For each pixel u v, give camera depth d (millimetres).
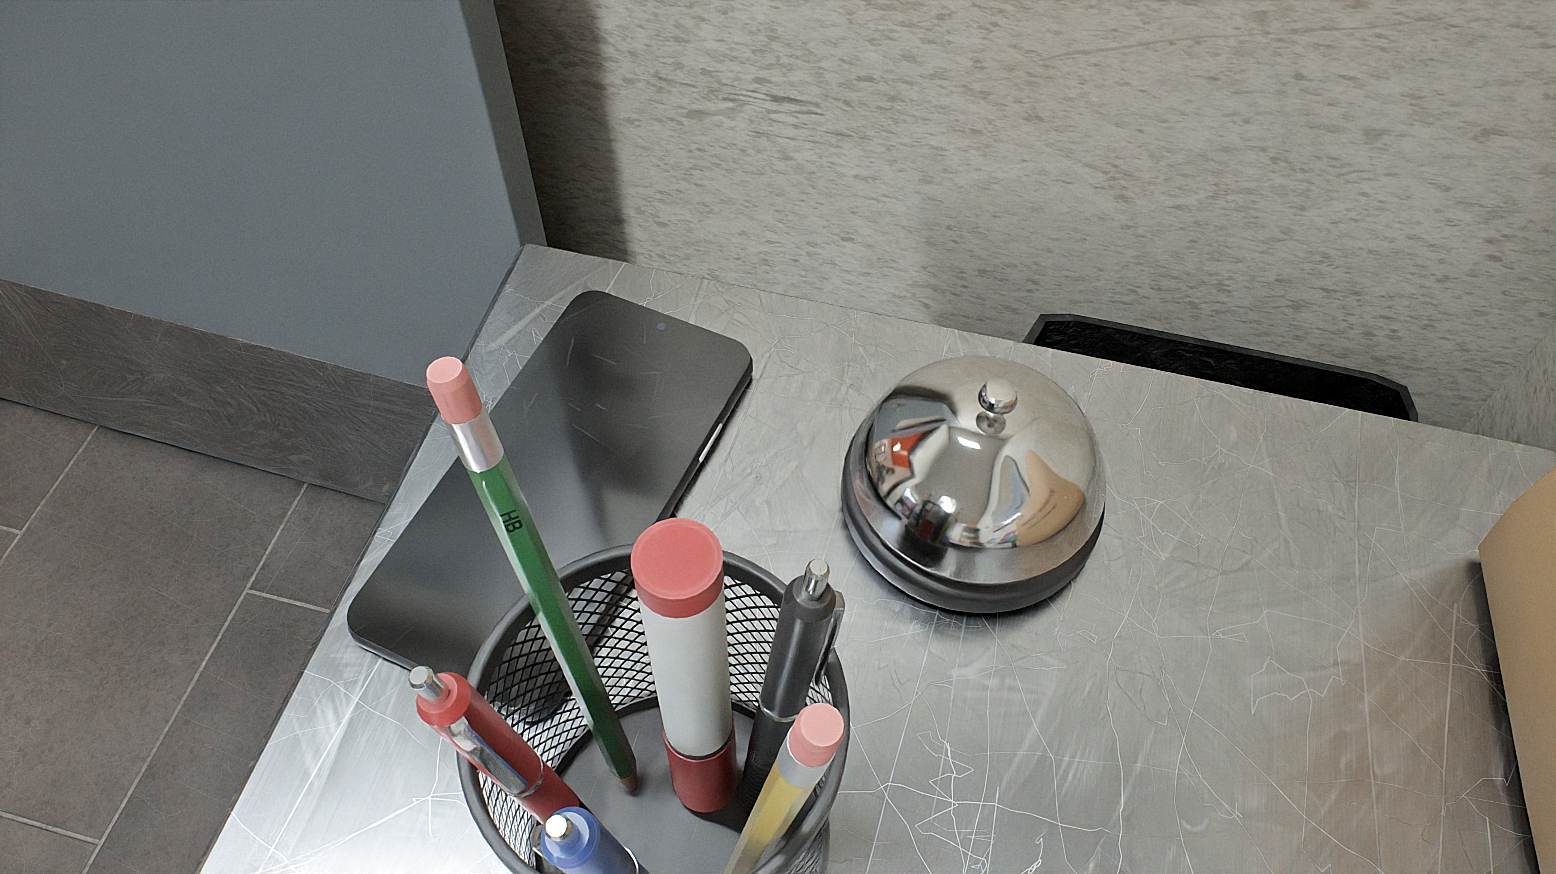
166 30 844
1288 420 403
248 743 1258
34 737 1260
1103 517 368
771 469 391
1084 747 338
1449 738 340
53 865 1185
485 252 947
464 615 351
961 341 422
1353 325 973
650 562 215
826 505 383
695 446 385
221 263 1080
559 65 967
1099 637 357
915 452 344
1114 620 360
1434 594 366
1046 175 928
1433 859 320
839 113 932
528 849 304
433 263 981
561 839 182
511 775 227
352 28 788
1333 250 915
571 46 947
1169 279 985
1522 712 331
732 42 902
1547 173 813
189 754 1251
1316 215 892
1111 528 379
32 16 875
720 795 310
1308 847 322
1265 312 987
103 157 997
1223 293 982
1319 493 387
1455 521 381
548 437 387
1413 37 758
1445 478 390
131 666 1307
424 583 356
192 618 1340
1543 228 850
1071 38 823
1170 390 410
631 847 318
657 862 316
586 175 1066
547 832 182
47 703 1282
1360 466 393
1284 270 945
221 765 1244
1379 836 324
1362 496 386
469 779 233
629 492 375
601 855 196
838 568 370
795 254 1079
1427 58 768
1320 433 400
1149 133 871
